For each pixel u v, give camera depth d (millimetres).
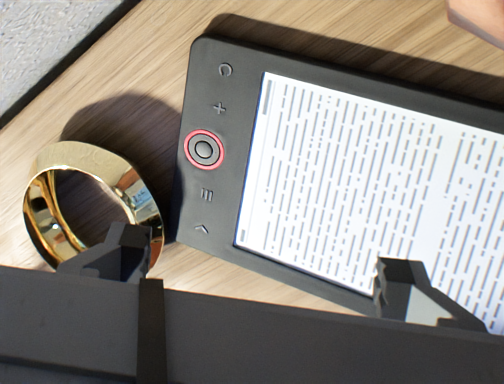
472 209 279
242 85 311
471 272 287
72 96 369
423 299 222
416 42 279
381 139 289
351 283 314
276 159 314
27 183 368
